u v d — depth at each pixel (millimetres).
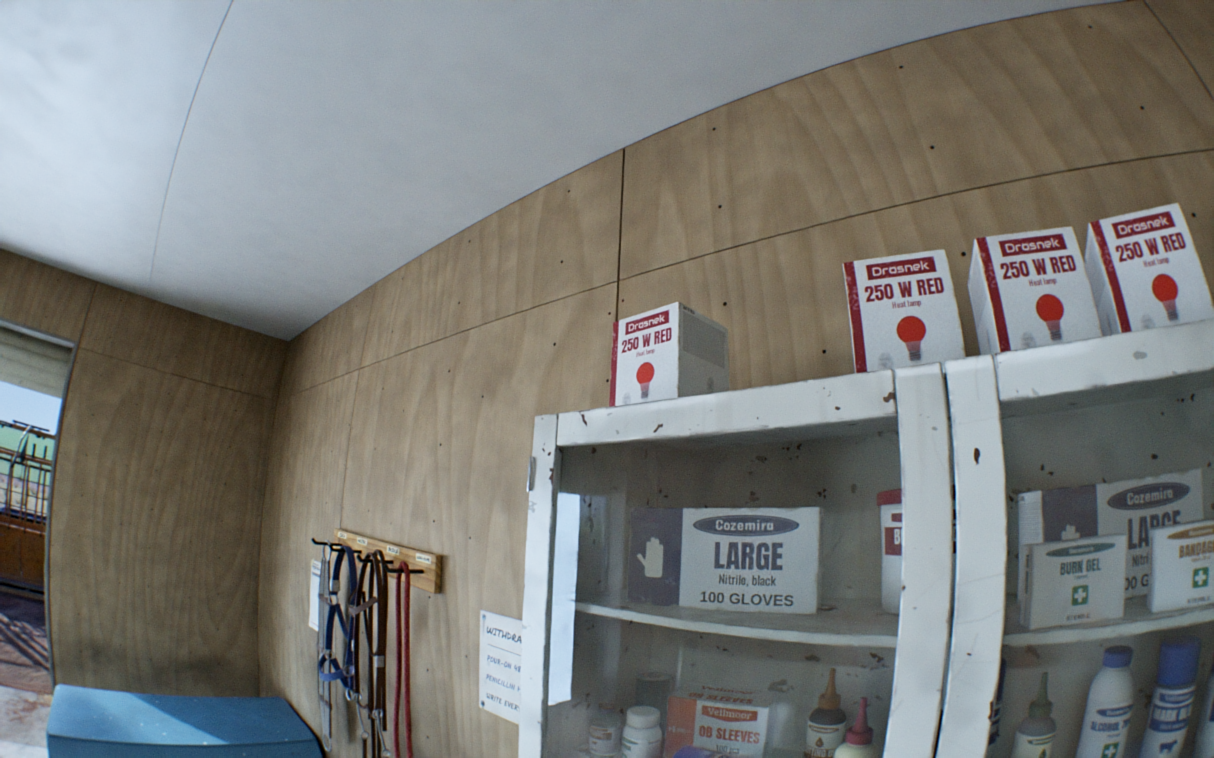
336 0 682
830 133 800
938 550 345
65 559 1432
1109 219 370
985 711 278
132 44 621
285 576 1973
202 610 1982
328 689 1352
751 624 480
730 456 785
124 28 572
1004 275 448
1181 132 374
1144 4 386
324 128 1029
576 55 865
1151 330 255
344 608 1519
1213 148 333
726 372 781
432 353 1453
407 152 1148
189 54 709
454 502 1224
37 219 1126
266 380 2505
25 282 1377
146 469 1889
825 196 786
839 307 735
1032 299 425
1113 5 434
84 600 1465
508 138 1112
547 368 1116
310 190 1274
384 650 1199
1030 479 496
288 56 791
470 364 1310
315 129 1028
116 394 1798
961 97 644
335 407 1882
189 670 1826
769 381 785
